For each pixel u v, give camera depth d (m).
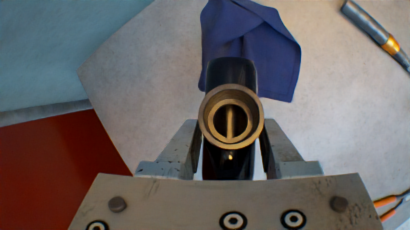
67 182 0.320
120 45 0.363
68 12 0.258
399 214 0.290
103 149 0.447
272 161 0.109
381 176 0.297
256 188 0.076
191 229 0.063
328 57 0.299
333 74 0.301
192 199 0.074
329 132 0.311
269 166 0.117
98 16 0.316
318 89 0.308
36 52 0.280
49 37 0.275
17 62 0.261
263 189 0.075
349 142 0.305
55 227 0.249
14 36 0.213
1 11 0.160
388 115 0.286
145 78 0.360
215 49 0.294
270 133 0.127
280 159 0.104
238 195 0.074
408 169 0.282
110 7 0.315
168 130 0.361
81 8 0.270
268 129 0.131
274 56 0.313
